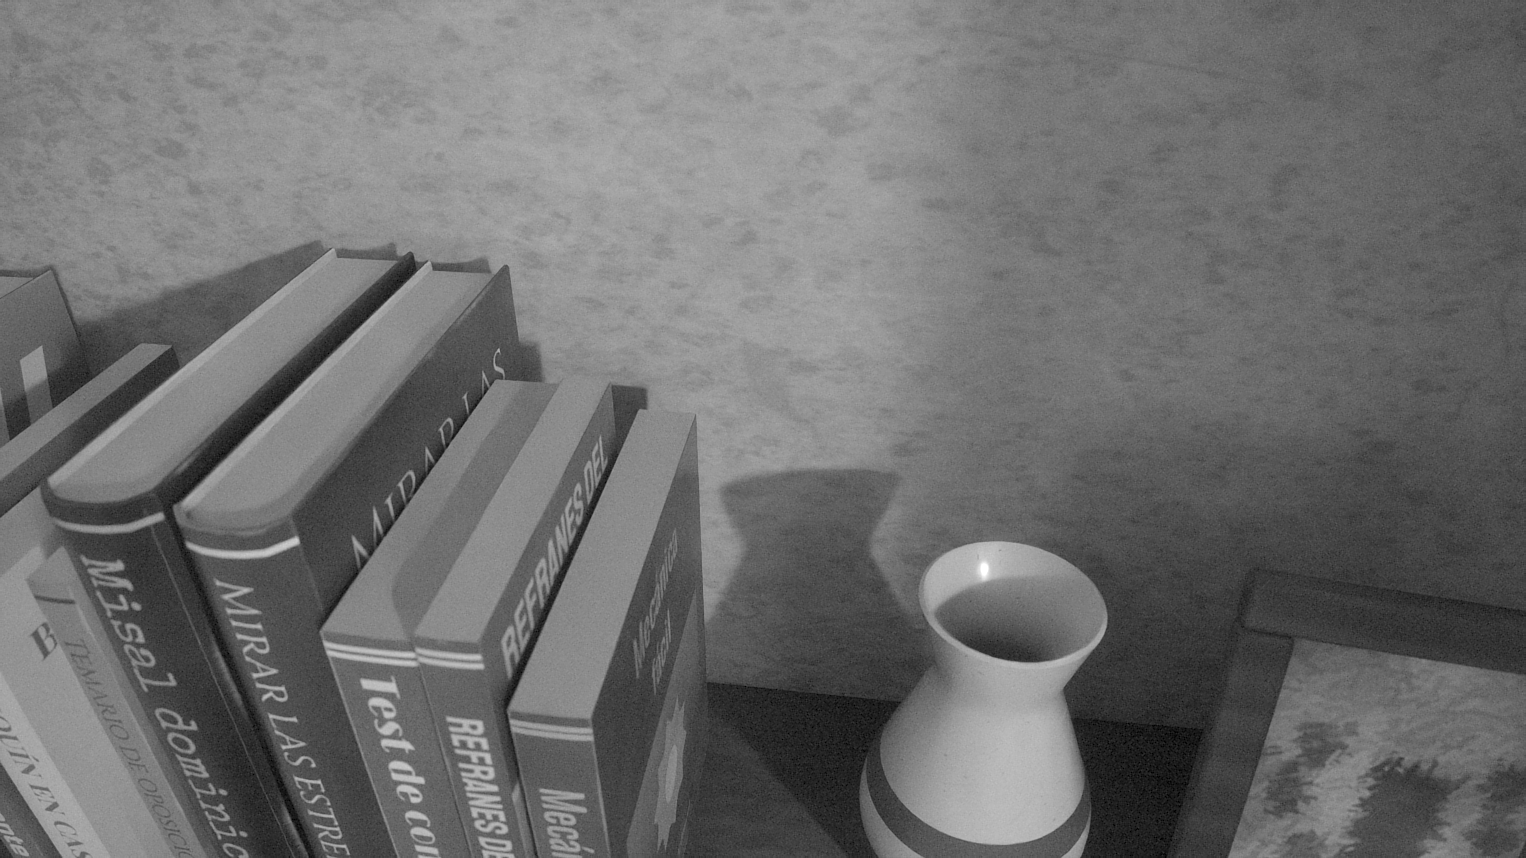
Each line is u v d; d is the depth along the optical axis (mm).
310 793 285
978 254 359
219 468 255
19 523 302
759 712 480
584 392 334
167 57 360
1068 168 338
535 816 272
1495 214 325
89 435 344
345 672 254
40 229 408
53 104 376
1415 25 298
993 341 377
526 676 259
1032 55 320
